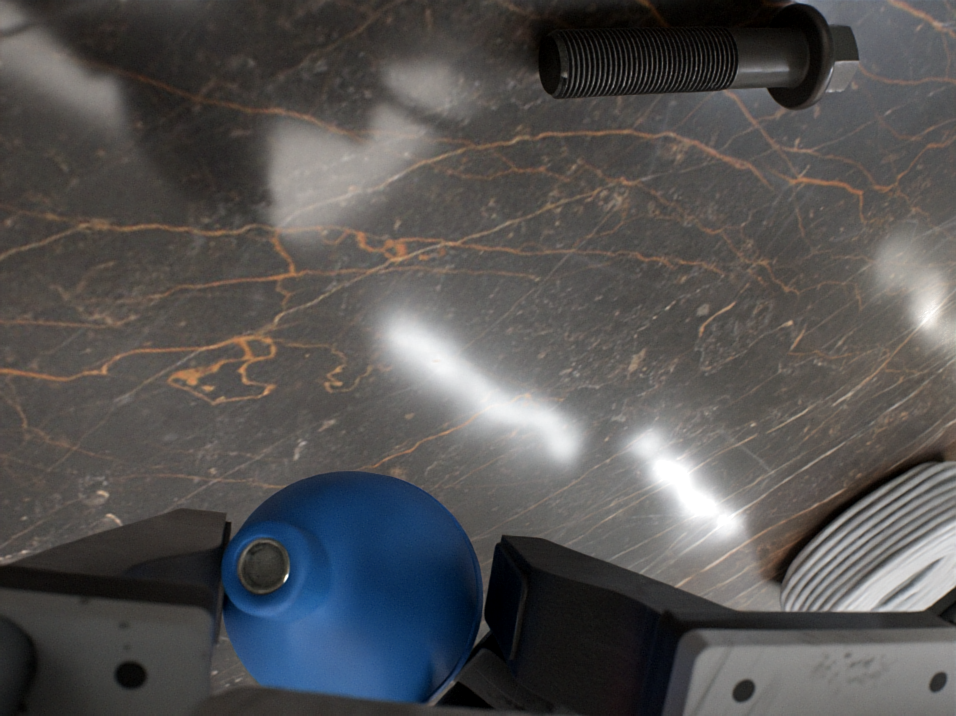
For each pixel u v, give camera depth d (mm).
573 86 213
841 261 350
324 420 287
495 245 264
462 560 158
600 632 134
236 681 388
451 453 330
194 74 188
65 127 183
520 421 334
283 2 185
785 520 530
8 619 69
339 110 210
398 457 318
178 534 129
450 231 253
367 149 221
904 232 356
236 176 211
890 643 94
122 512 278
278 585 121
